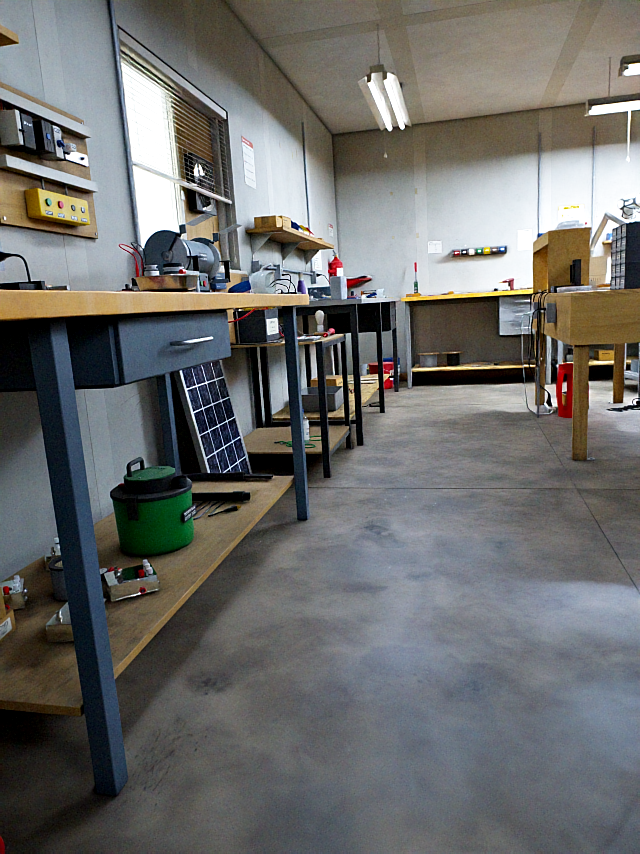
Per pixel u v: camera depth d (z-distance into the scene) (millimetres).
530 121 6105
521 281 6414
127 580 1563
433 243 6520
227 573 2118
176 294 1331
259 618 1796
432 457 3494
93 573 1099
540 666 1482
